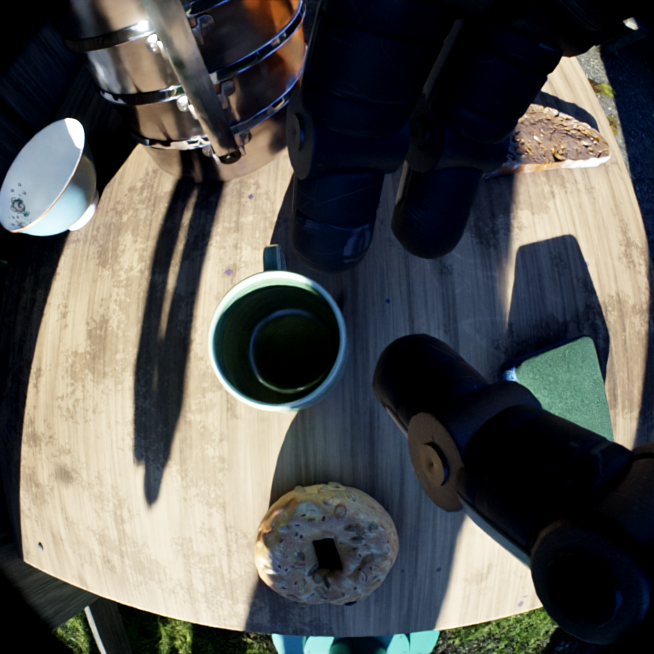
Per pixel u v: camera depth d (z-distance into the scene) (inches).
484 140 2.27
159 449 9.38
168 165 9.38
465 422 2.13
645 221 47.09
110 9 3.67
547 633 35.44
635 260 10.32
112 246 10.44
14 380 9.66
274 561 7.75
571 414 8.26
